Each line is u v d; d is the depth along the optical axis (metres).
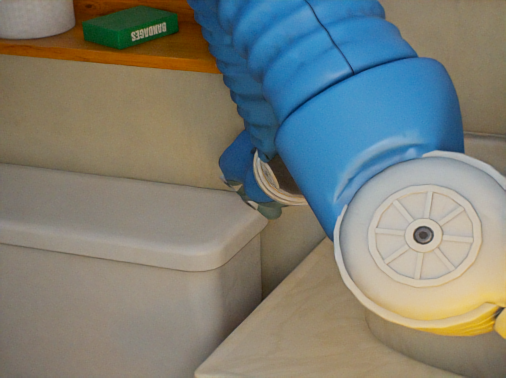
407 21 1.861
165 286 1.954
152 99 2.080
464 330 0.933
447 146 0.946
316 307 1.653
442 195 0.896
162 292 1.961
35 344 2.111
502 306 0.899
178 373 2.022
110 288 1.997
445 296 0.888
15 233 2.010
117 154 2.150
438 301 0.889
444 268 0.888
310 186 0.948
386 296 0.901
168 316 1.978
